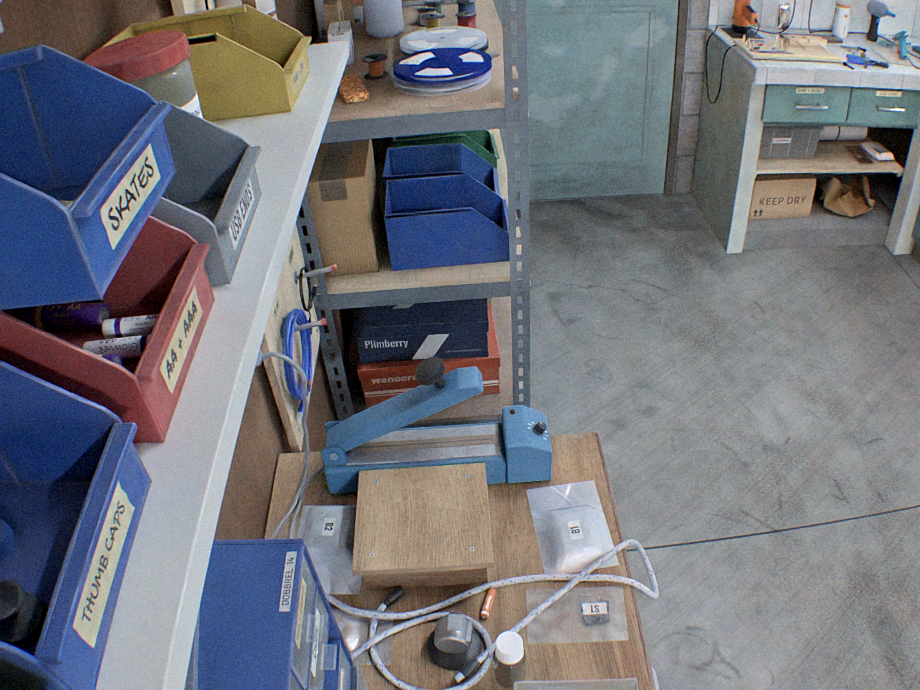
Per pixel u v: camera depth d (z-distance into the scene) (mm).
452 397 953
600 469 1060
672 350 2474
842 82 2416
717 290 2732
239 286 374
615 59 2915
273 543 611
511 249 1351
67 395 238
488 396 1670
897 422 2130
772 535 1852
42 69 279
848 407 2202
